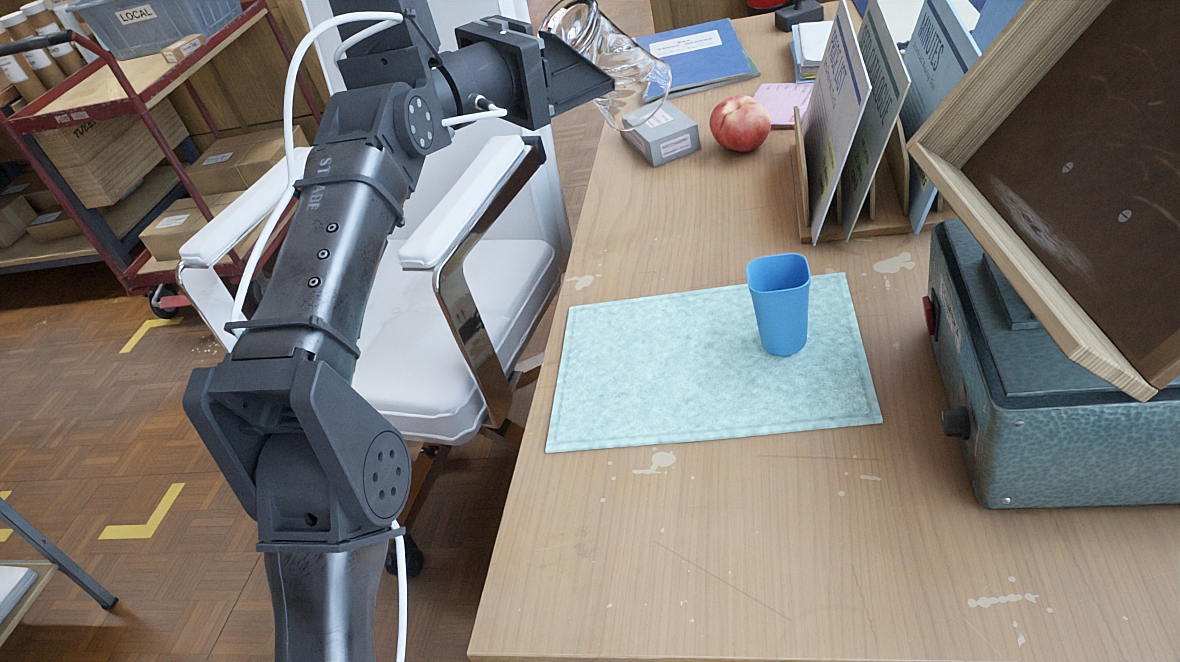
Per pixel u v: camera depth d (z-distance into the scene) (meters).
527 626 0.694
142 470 2.139
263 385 0.433
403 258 1.232
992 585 0.626
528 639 0.684
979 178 0.722
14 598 1.608
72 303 2.992
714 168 1.217
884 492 0.713
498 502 1.764
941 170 0.688
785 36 1.536
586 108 3.262
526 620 0.698
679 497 0.761
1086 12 0.674
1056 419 0.585
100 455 2.233
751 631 0.643
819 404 0.804
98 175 2.552
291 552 0.467
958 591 0.629
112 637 1.726
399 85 0.554
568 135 3.107
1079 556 0.628
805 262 0.822
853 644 0.616
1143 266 0.516
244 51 2.900
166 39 2.477
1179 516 0.634
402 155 0.553
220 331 1.527
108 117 2.158
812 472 0.748
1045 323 0.495
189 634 1.684
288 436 0.485
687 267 1.040
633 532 0.743
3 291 3.217
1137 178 0.554
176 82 2.246
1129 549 0.623
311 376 0.423
